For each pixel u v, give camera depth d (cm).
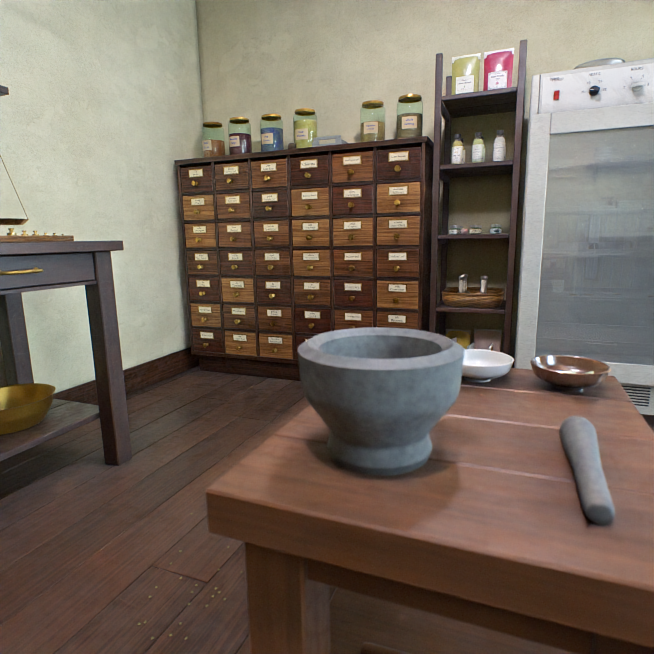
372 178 230.8
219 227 268.4
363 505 52.2
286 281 258.6
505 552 44.1
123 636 98.3
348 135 268.9
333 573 56.0
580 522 48.5
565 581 42.1
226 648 94.9
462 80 218.0
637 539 45.6
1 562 121.8
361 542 49.3
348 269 243.9
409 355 69.0
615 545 44.8
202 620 102.0
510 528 47.7
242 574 115.8
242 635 97.9
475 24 235.1
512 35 230.0
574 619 42.4
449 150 245.7
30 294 201.0
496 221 247.9
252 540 54.8
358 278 242.5
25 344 187.7
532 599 43.5
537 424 73.7
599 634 44.8
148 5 254.1
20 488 158.4
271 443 68.5
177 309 289.2
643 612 40.1
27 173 197.0
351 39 258.7
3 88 164.0
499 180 243.8
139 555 123.5
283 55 274.6
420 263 229.3
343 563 50.7
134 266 254.8
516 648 77.6
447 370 54.6
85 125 221.7
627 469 59.2
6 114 187.7
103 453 183.7
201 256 276.3
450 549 45.7
